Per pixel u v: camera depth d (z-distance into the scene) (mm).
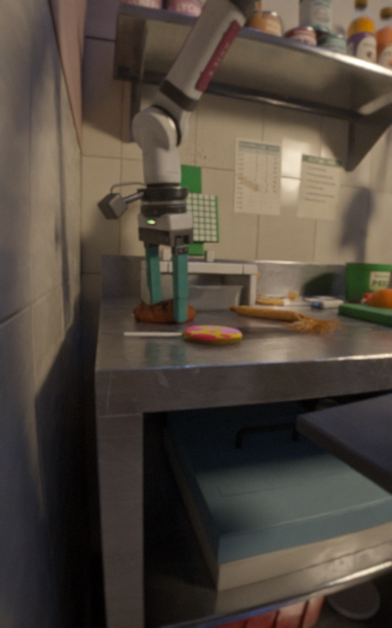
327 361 320
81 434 800
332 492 513
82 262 849
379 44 810
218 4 305
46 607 273
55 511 364
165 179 406
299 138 942
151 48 687
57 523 373
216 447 645
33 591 233
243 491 514
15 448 216
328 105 909
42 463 305
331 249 1026
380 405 242
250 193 931
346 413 228
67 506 474
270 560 454
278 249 980
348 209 1020
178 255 427
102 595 851
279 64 726
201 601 424
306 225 991
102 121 806
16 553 200
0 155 185
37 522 269
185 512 599
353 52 794
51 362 375
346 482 538
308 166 962
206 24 317
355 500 493
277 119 916
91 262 855
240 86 839
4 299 199
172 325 461
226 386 296
